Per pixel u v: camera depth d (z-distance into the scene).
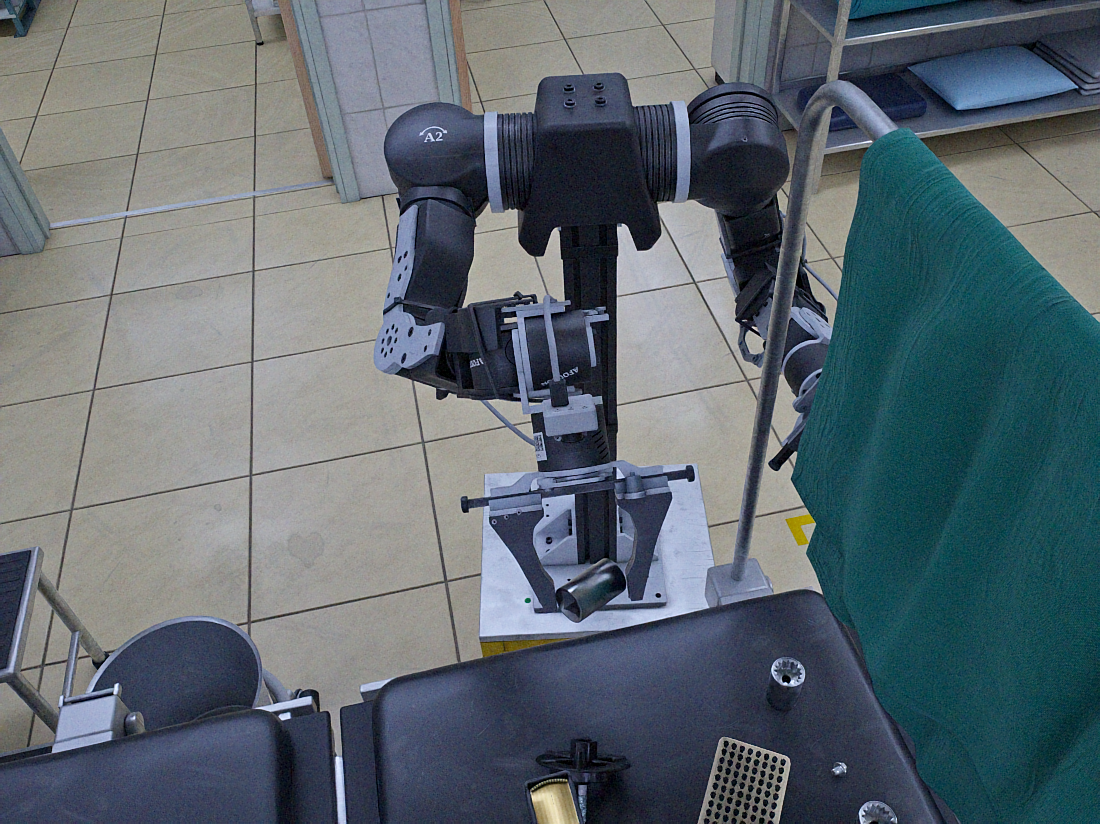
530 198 0.951
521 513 0.705
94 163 3.342
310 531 2.131
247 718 0.904
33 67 3.925
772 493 2.139
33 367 2.580
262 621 1.971
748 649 0.926
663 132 0.930
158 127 3.504
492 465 2.242
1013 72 2.945
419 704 0.904
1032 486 0.461
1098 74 2.939
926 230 0.503
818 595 0.970
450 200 0.926
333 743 0.970
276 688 1.627
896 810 0.811
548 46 3.812
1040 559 0.449
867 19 2.697
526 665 0.927
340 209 3.052
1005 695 0.527
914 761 0.847
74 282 2.847
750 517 0.962
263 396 2.451
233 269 2.851
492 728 0.881
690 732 0.869
